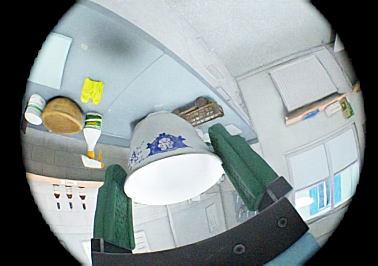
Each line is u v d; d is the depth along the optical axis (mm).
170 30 462
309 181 1058
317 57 1070
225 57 1415
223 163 104
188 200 1084
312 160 1091
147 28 316
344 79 791
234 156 78
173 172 153
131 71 330
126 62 295
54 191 260
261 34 1068
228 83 1111
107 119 539
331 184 836
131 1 279
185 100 537
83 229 351
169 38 422
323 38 851
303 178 1117
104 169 610
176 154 79
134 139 111
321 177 965
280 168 1279
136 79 367
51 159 353
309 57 1091
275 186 52
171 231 813
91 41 192
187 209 1050
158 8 454
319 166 1015
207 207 1280
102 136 654
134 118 590
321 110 1053
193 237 954
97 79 310
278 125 1382
